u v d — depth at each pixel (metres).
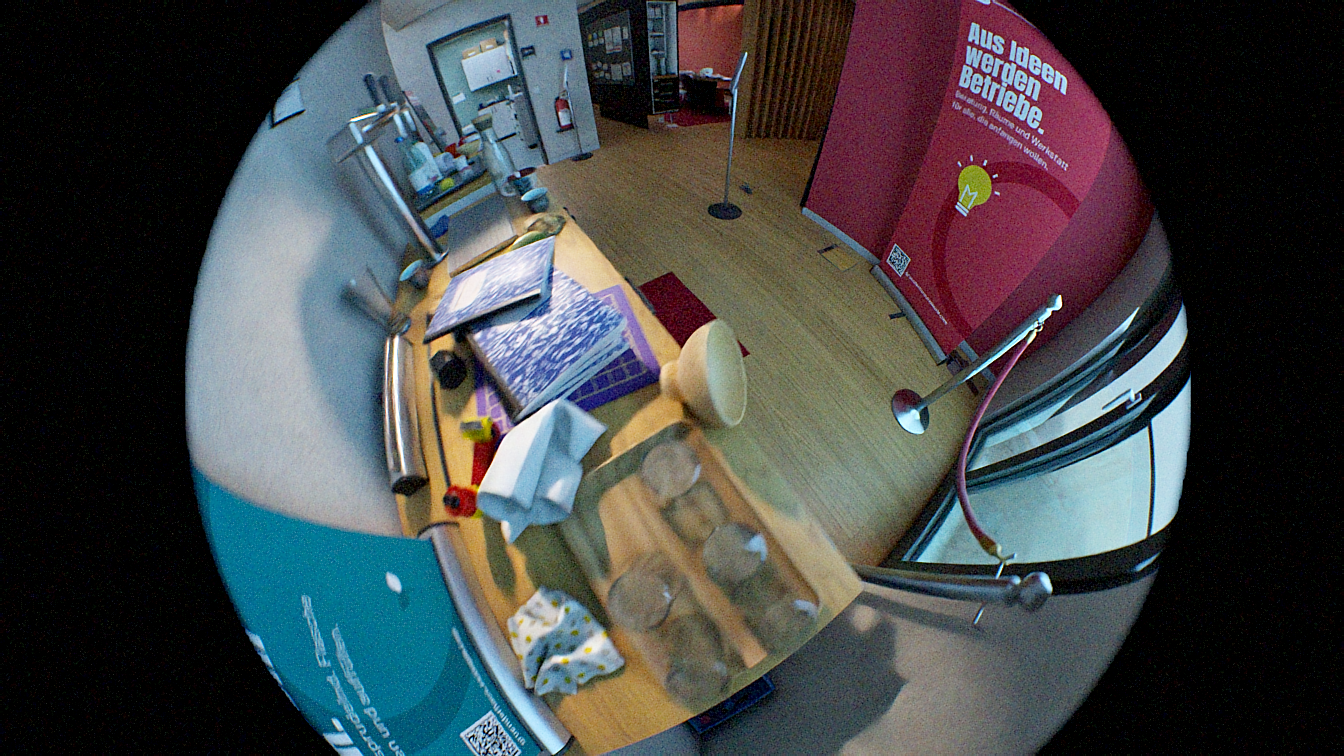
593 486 0.332
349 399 0.288
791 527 0.316
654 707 0.215
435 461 0.345
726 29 3.388
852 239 1.941
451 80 2.615
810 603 0.263
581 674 0.222
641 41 2.109
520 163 3.122
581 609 0.265
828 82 2.564
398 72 0.842
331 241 0.283
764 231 2.031
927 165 0.981
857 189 1.633
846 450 1.257
